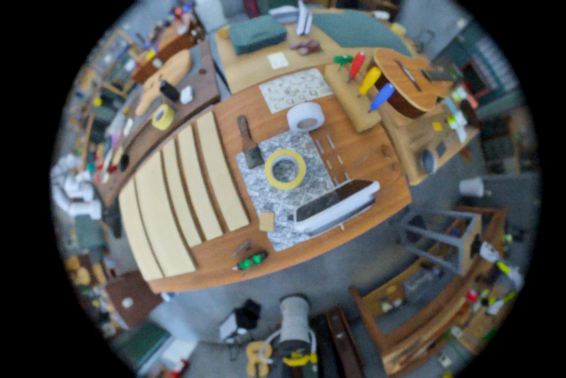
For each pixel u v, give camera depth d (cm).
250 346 95.1
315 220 25.3
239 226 39.6
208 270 40.7
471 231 40.0
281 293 122.8
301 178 36.7
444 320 30.6
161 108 38.1
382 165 42.1
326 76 40.3
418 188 126.9
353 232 41.3
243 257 41.0
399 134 42.6
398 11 65.6
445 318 31.2
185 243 40.8
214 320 120.0
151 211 39.6
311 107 31.9
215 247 41.1
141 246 38.9
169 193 41.7
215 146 40.5
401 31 42.7
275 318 121.2
